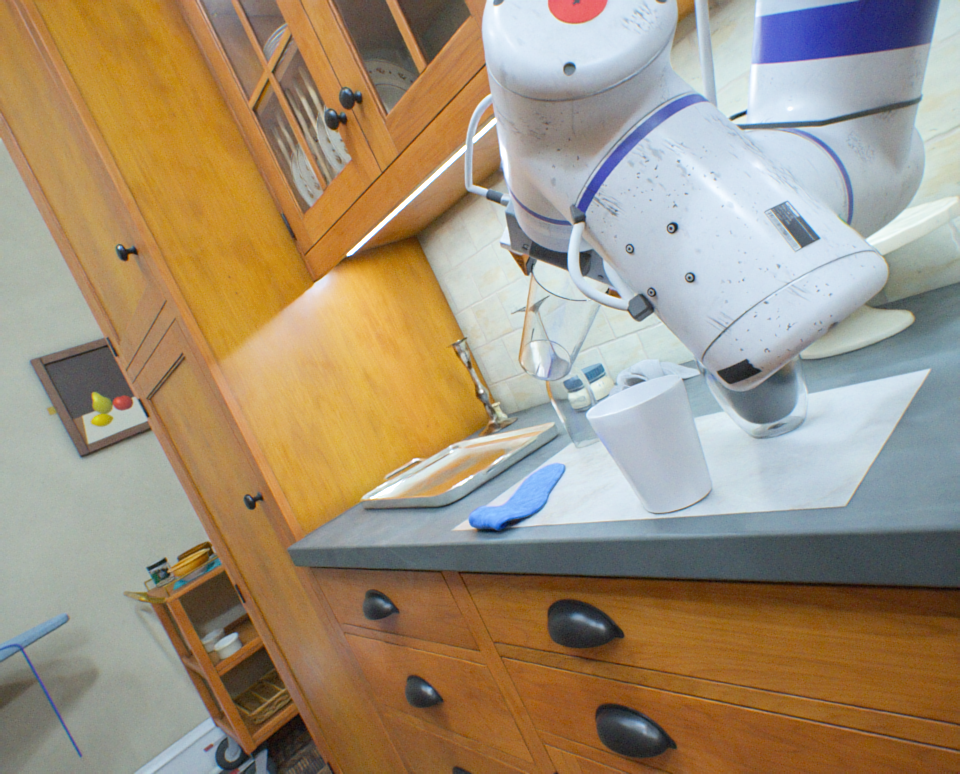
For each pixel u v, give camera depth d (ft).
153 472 8.258
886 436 1.516
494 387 4.992
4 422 7.425
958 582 1.099
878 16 1.095
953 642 1.226
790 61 1.191
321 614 4.016
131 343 4.760
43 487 7.510
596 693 2.164
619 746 2.035
